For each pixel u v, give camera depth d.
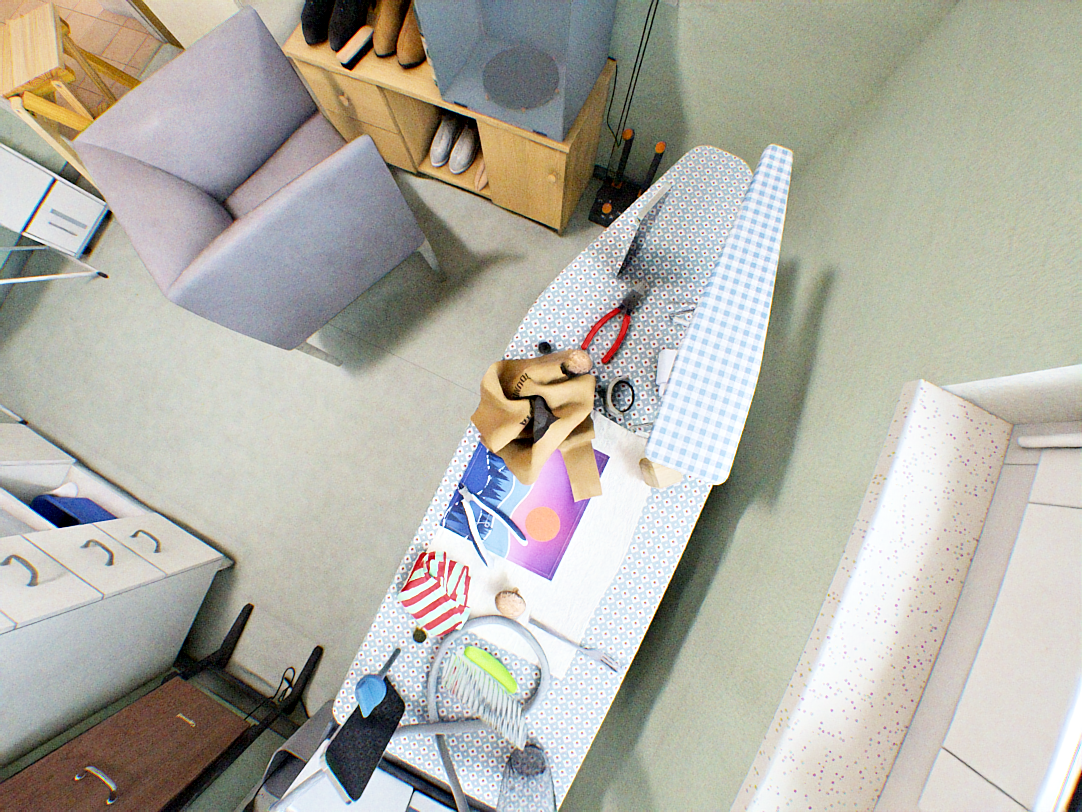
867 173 0.697
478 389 1.428
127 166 0.815
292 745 1.061
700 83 0.979
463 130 1.361
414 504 1.388
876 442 0.424
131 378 1.485
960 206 0.437
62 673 0.865
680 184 0.537
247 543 1.391
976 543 0.349
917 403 0.367
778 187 0.410
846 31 0.729
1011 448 0.353
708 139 1.129
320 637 1.343
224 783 1.021
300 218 0.802
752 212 0.407
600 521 0.486
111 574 0.973
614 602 0.475
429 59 0.937
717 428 0.382
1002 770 0.246
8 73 0.946
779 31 0.786
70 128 1.652
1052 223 0.317
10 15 1.769
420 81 1.028
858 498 0.414
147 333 1.505
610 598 0.475
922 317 0.431
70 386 1.492
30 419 1.482
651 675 0.656
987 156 0.423
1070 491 0.282
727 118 1.037
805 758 0.333
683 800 0.440
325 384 1.451
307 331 1.131
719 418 0.383
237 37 0.833
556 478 0.492
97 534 1.080
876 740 0.332
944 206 0.464
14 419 1.485
